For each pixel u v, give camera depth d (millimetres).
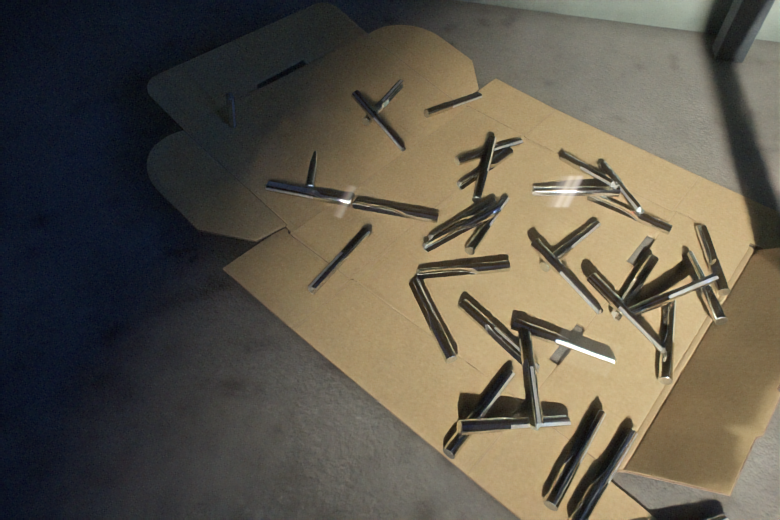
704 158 598
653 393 409
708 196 552
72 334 438
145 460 373
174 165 503
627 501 358
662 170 576
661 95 678
